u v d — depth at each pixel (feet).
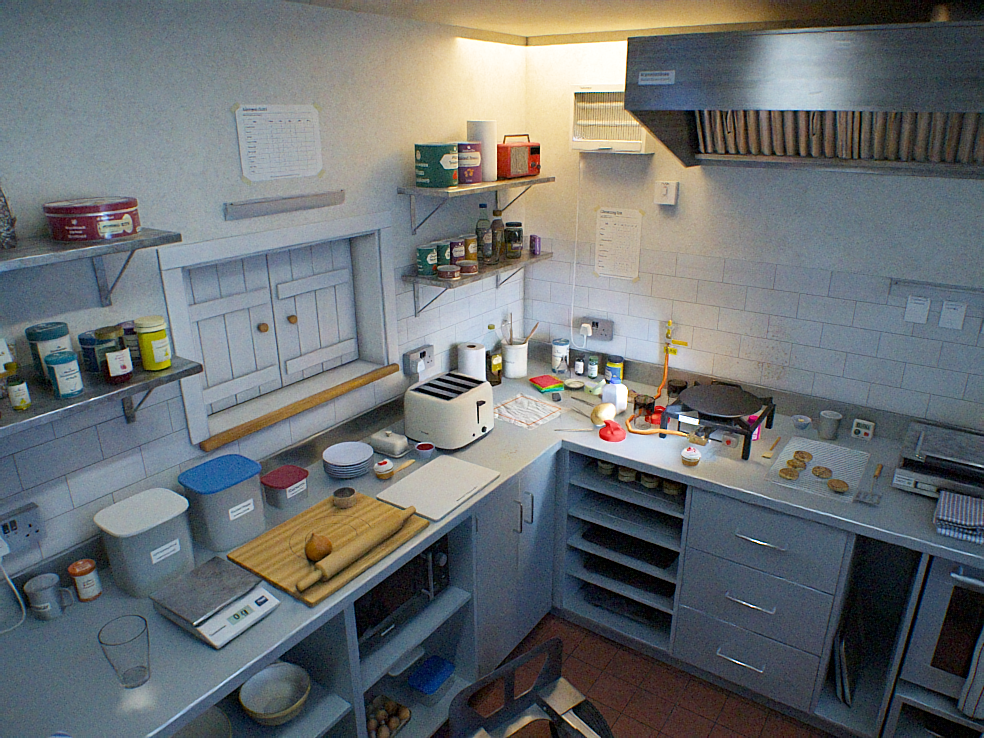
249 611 5.448
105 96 5.330
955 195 7.390
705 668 8.429
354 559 6.042
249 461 6.602
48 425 5.483
